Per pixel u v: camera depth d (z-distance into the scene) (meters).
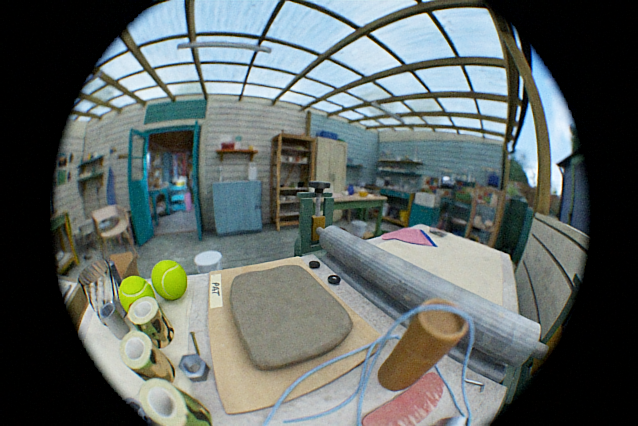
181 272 0.182
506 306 0.142
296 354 0.119
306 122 3.074
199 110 1.925
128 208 1.534
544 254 0.128
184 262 1.489
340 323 0.162
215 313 0.169
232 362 0.108
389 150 4.067
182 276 0.180
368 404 0.078
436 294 0.157
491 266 0.294
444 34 0.403
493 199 1.316
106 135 0.813
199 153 2.171
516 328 0.052
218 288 0.219
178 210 3.683
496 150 1.717
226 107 2.175
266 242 2.350
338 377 0.111
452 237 0.541
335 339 0.141
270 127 2.726
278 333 0.142
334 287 0.277
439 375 0.088
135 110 1.130
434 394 0.065
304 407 0.078
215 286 0.222
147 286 0.125
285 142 2.950
